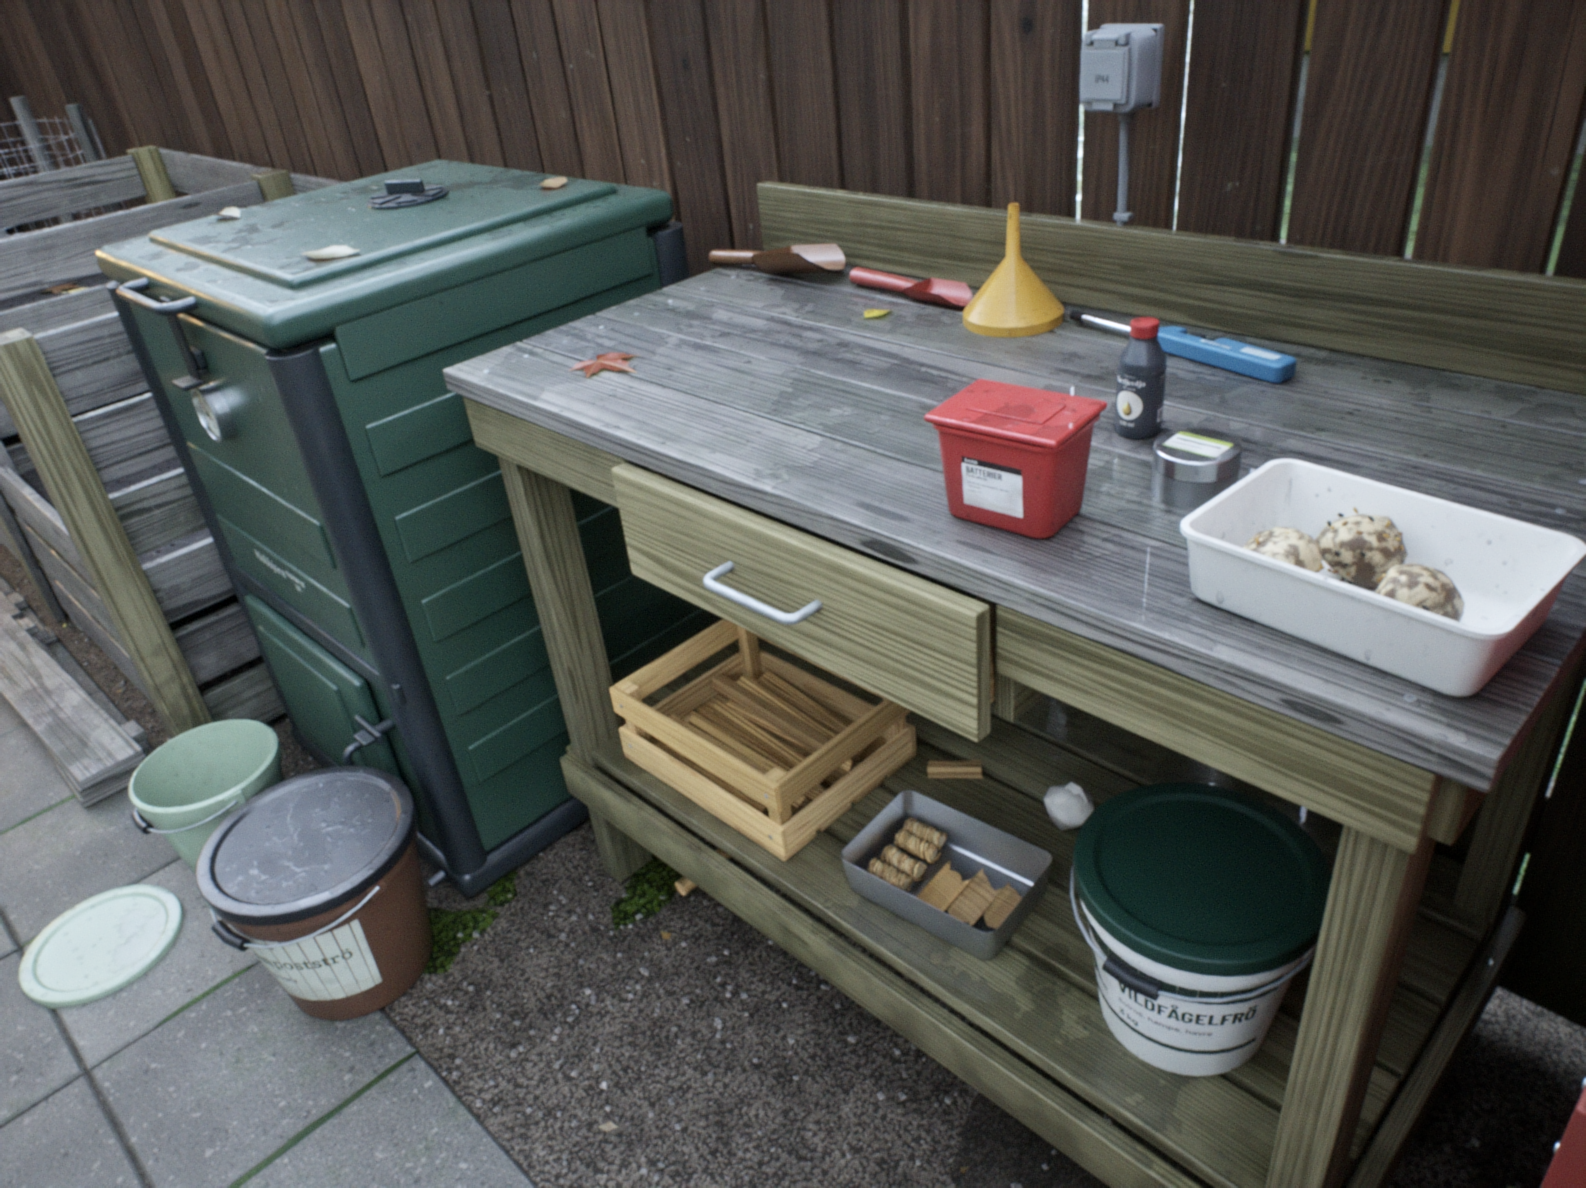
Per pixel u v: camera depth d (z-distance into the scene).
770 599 1.101
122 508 1.992
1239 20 1.191
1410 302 1.126
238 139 3.173
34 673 2.475
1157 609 0.830
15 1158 1.540
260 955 1.596
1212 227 1.309
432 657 1.660
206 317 1.496
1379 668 0.743
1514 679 0.725
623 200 1.659
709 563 1.151
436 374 1.523
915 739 1.615
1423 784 0.711
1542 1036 1.474
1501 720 0.694
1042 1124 1.212
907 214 1.524
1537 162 1.062
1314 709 0.740
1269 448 1.028
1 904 1.965
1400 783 0.722
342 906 1.535
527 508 1.493
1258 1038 1.150
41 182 3.286
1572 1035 1.471
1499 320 1.077
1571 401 1.048
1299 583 0.755
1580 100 1.019
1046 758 1.602
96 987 1.769
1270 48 1.182
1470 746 0.677
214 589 2.151
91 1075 1.649
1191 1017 1.099
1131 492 0.984
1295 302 1.207
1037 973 1.296
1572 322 1.036
